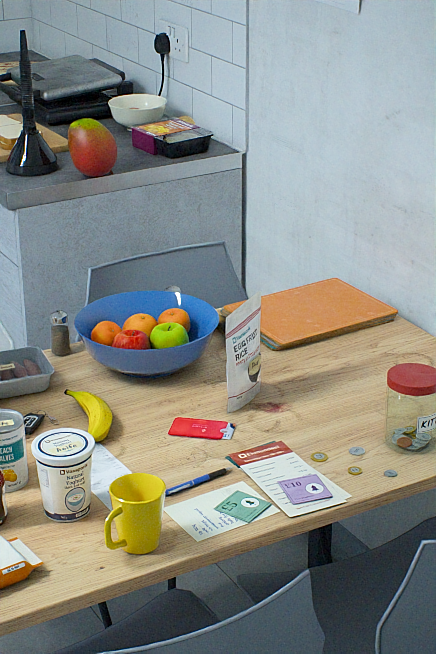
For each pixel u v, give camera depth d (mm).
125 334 2352
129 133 3206
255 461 2064
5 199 2791
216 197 3063
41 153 2895
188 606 2152
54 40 3933
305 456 2083
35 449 1875
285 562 3076
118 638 2108
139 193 2951
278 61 2856
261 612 1630
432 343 2471
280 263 3041
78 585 1768
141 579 1793
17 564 1758
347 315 2550
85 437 1910
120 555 1832
